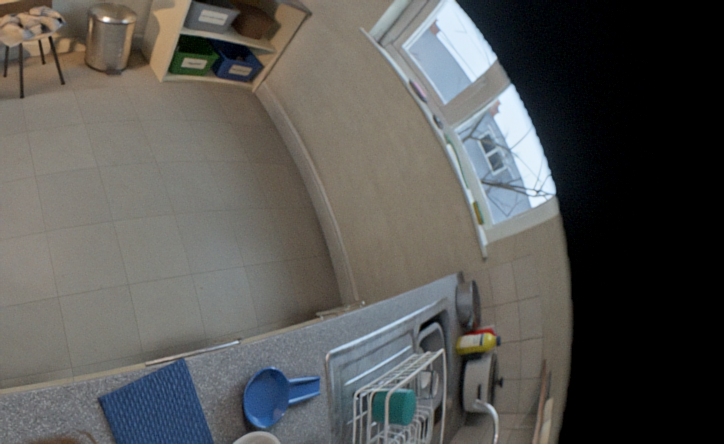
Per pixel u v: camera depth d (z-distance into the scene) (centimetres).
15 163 148.7
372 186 96.5
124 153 149.5
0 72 157.1
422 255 75.0
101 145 150.0
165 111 153.4
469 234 42.9
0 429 47.1
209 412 47.3
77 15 128.1
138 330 139.9
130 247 143.9
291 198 148.2
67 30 140.7
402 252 88.1
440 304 49.2
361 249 118.1
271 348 48.4
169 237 144.5
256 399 46.9
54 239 144.2
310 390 46.8
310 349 48.3
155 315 140.6
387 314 49.1
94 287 141.9
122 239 144.3
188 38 141.2
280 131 152.3
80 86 155.2
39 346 139.2
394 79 49.9
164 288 141.9
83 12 125.8
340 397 47.2
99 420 47.3
